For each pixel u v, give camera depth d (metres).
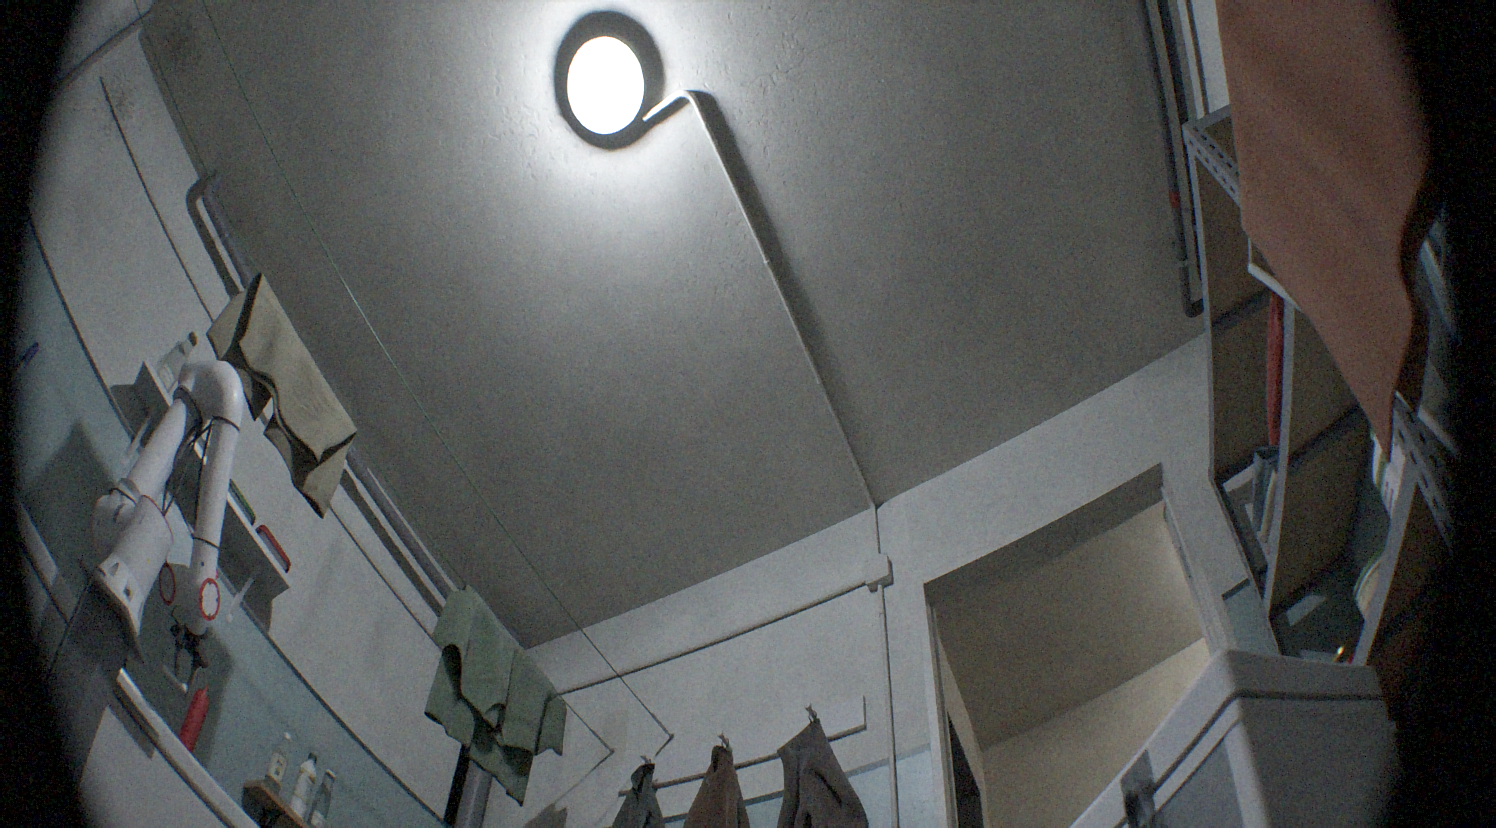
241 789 1.615
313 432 1.579
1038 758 3.125
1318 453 1.045
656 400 2.373
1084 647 2.911
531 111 1.900
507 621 3.048
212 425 1.274
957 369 2.229
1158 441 1.948
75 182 1.354
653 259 2.117
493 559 2.844
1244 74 0.602
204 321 1.954
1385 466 0.762
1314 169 0.498
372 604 2.473
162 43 1.699
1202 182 1.255
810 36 1.756
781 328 2.205
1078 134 1.797
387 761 2.284
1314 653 1.202
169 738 1.014
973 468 2.374
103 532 0.901
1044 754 3.118
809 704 2.032
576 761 2.519
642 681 2.618
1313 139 0.474
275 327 1.537
